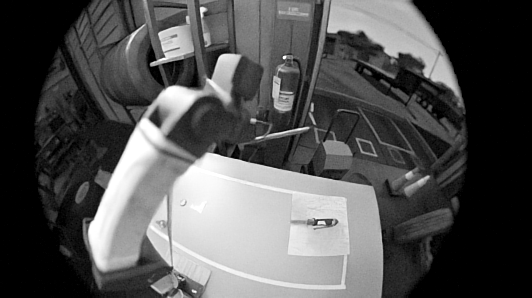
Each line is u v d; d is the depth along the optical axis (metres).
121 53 0.427
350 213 0.454
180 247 0.383
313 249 0.375
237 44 0.848
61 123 1.432
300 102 1.080
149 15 0.321
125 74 0.487
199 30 0.392
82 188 0.977
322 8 0.449
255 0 0.556
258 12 0.610
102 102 2.190
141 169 0.083
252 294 0.274
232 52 0.760
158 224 0.404
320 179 0.595
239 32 0.769
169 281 0.181
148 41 0.495
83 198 0.833
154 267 0.103
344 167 0.922
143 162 0.083
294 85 0.594
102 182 1.137
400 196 1.023
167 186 0.113
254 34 0.760
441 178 0.825
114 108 2.176
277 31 0.517
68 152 1.737
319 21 0.556
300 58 0.593
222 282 0.304
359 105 2.800
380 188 1.173
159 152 0.087
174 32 0.376
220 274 0.326
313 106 2.548
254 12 0.628
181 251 0.373
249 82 0.158
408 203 0.918
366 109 2.676
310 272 0.314
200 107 0.105
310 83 0.837
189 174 0.633
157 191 0.104
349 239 0.374
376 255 0.289
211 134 0.123
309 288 0.270
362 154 1.595
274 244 0.407
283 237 0.423
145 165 0.084
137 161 0.082
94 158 1.523
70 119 2.266
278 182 0.598
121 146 1.830
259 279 0.315
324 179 0.594
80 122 2.955
